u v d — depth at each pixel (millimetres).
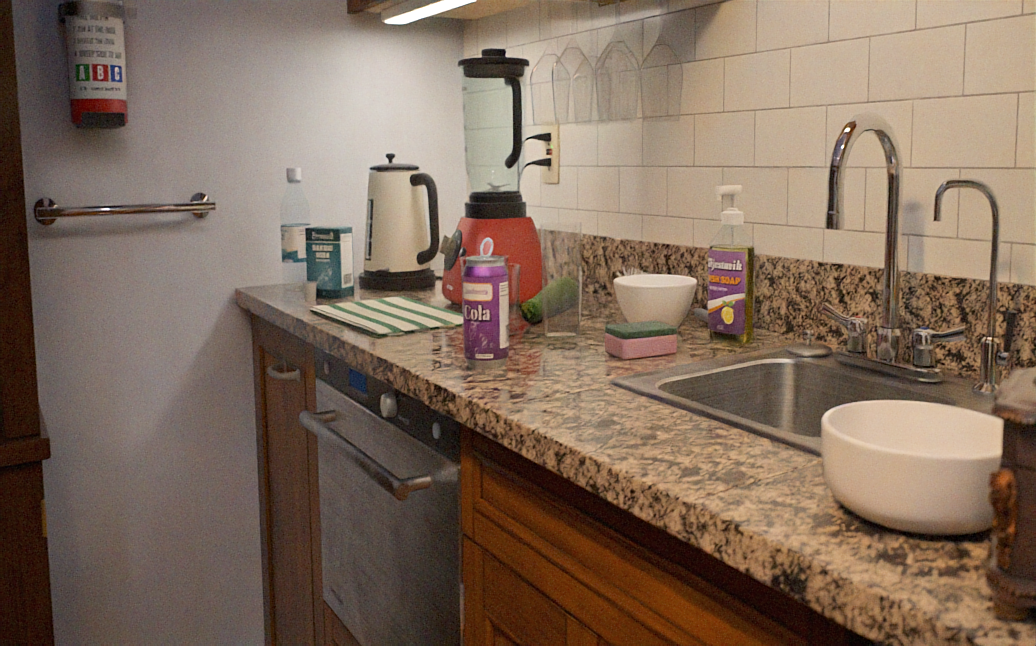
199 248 2029
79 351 1911
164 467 2026
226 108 2036
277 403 1982
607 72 1833
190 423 2049
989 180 1159
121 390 1963
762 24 1471
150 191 1962
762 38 1473
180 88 1979
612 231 1852
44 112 1839
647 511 812
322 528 1733
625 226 1814
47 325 1874
